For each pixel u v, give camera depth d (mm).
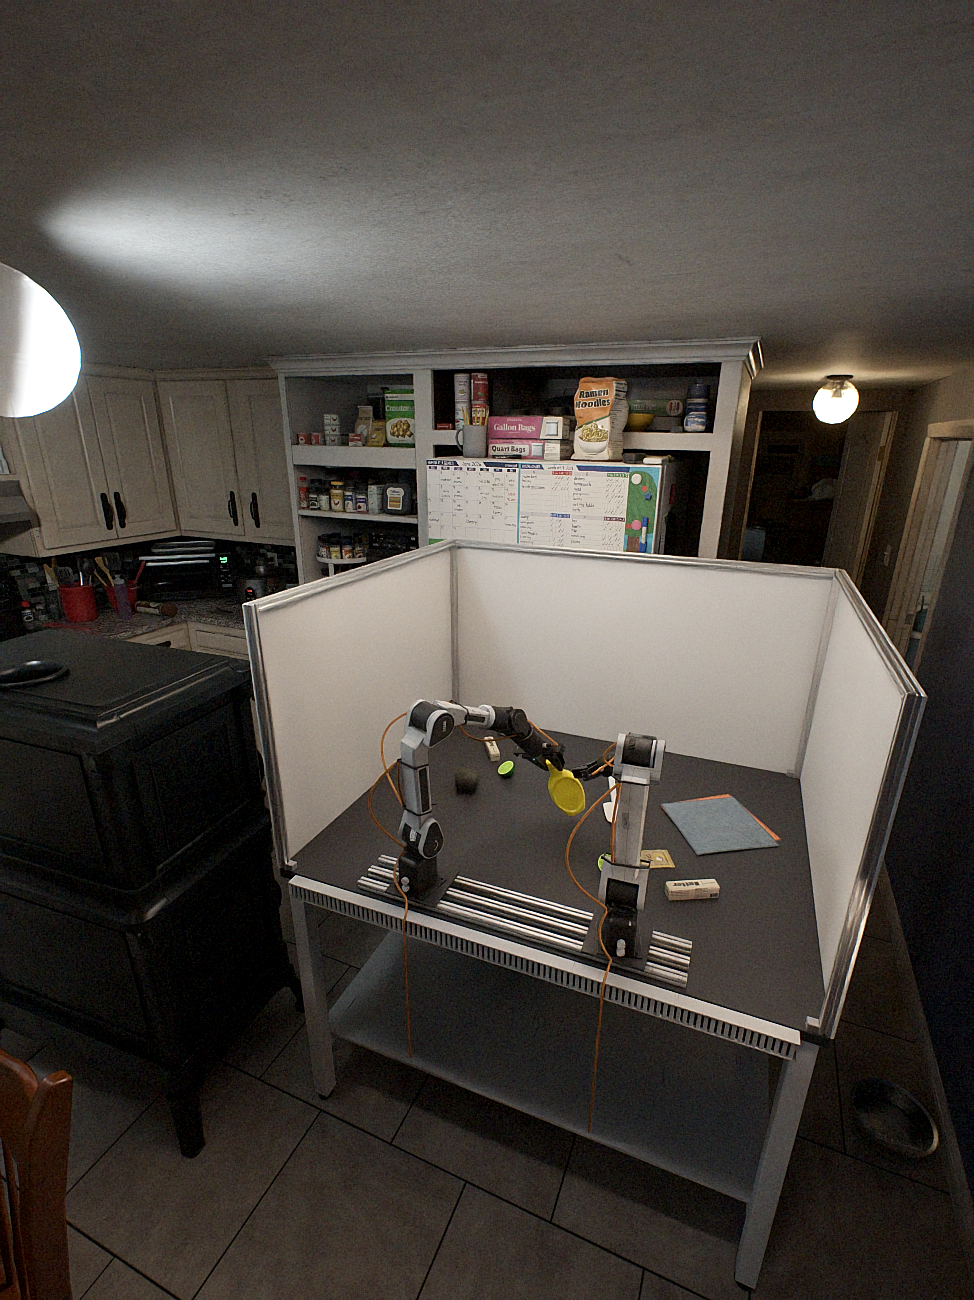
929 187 784
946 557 2502
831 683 1645
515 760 2044
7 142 703
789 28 487
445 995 1867
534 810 1772
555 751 1540
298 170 765
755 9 466
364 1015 1798
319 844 1610
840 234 967
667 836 1666
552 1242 1489
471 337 2036
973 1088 1591
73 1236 1485
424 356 2343
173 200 871
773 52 517
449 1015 1803
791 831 1696
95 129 669
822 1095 1835
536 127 649
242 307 1610
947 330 1767
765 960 1273
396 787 1876
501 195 833
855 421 4406
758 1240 1344
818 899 1394
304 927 1574
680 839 1654
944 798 2120
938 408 3031
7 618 3019
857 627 1412
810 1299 1398
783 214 886
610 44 510
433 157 723
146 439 3285
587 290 1361
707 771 1996
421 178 782
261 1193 1575
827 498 6319
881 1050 1974
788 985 1216
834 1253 1477
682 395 2628
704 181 777
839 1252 1479
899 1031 2038
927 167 727
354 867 1526
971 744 1959
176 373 3211
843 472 4570
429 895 1400
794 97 584
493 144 688
